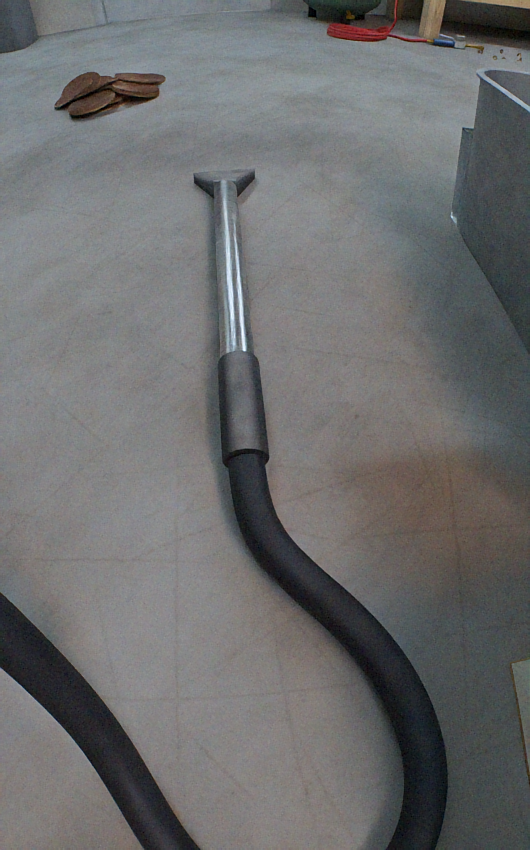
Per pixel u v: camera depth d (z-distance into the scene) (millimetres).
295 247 583
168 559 374
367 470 413
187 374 473
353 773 285
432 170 720
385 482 407
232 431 391
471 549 372
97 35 1568
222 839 260
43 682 216
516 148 397
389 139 790
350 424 439
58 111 960
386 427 437
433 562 368
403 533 382
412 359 481
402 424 438
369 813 268
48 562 371
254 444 383
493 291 543
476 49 1410
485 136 451
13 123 947
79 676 240
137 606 353
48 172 748
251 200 650
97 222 633
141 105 926
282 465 417
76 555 375
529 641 328
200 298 533
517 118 376
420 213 636
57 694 221
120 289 547
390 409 447
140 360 484
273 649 336
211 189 641
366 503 397
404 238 598
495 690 310
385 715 307
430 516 389
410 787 259
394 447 425
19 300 547
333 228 608
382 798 273
